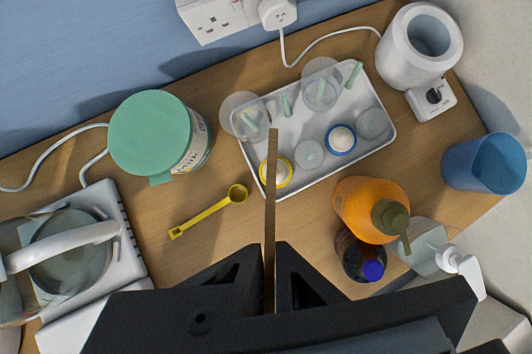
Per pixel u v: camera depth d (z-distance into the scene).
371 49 0.564
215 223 0.415
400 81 0.507
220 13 0.331
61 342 0.287
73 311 0.316
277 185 0.434
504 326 0.690
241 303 0.056
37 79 0.284
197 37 0.348
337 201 0.398
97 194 0.369
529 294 0.651
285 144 0.473
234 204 0.430
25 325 0.306
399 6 0.610
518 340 0.648
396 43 0.443
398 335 0.053
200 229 0.407
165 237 0.392
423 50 0.553
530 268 0.607
